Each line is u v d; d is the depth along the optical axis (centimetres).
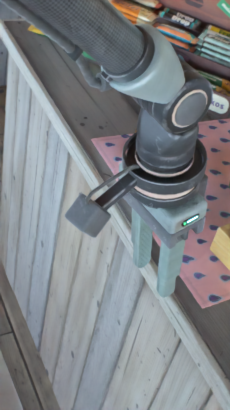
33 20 29.8
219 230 82.0
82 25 29.6
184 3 128.5
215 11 126.2
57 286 131.5
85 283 113.6
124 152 44.4
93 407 122.0
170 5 130.3
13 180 150.2
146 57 33.6
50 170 121.0
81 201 41.8
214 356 71.6
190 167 44.0
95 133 103.2
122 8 124.7
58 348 139.6
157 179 43.1
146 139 41.7
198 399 79.4
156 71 34.0
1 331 181.7
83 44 31.2
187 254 84.0
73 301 122.4
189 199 45.0
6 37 126.1
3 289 194.3
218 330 74.5
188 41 122.2
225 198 95.9
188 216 44.8
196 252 84.7
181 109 37.5
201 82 37.3
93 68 121.3
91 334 115.6
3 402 60.3
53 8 28.0
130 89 34.6
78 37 30.4
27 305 160.1
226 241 81.3
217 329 74.6
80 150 98.5
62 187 115.9
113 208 89.1
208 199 94.8
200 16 128.5
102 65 33.9
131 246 85.4
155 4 128.3
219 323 75.5
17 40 124.3
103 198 42.6
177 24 126.2
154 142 41.1
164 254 50.6
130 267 92.4
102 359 111.8
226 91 116.3
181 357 81.9
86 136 101.9
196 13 128.5
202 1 126.3
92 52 32.0
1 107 276.3
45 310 144.9
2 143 255.1
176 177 43.3
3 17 246.8
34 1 27.4
